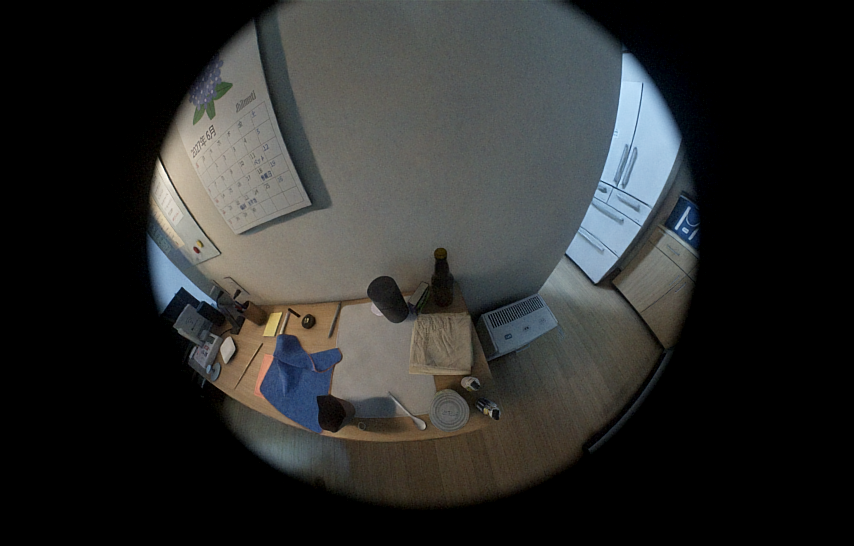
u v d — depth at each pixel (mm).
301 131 186
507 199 346
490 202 344
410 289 514
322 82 147
